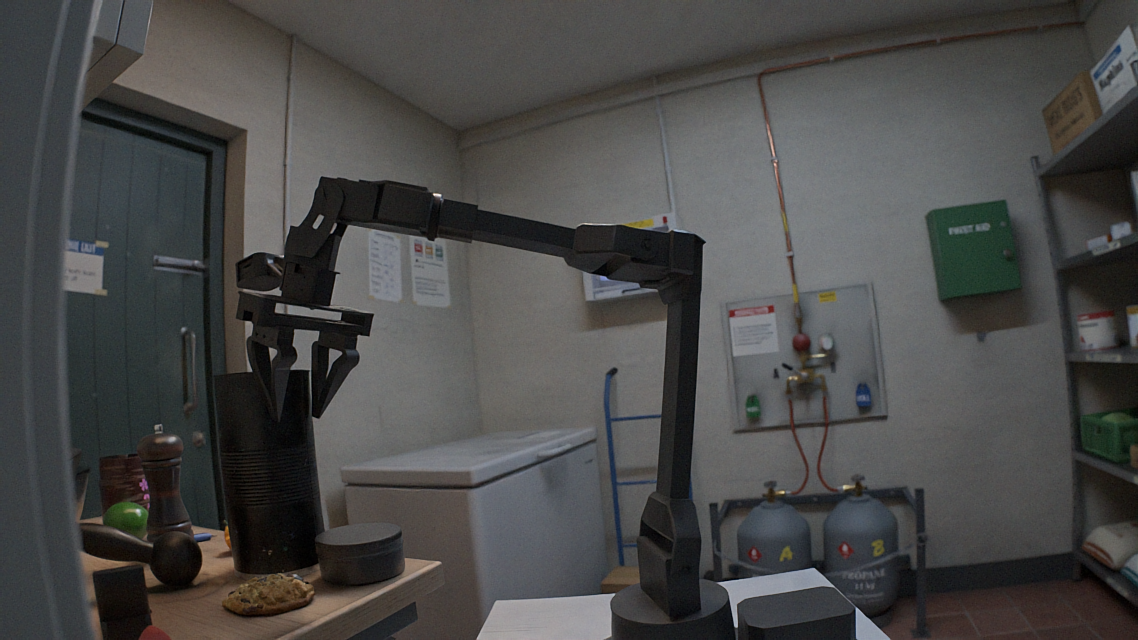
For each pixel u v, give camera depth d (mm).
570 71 2558
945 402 2105
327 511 1914
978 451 2038
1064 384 1903
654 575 542
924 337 2152
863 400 2194
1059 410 1907
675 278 567
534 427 2828
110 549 408
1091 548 1683
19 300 122
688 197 2574
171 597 422
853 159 2288
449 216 523
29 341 128
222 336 1726
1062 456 1890
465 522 1670
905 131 2199
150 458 536
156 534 527
